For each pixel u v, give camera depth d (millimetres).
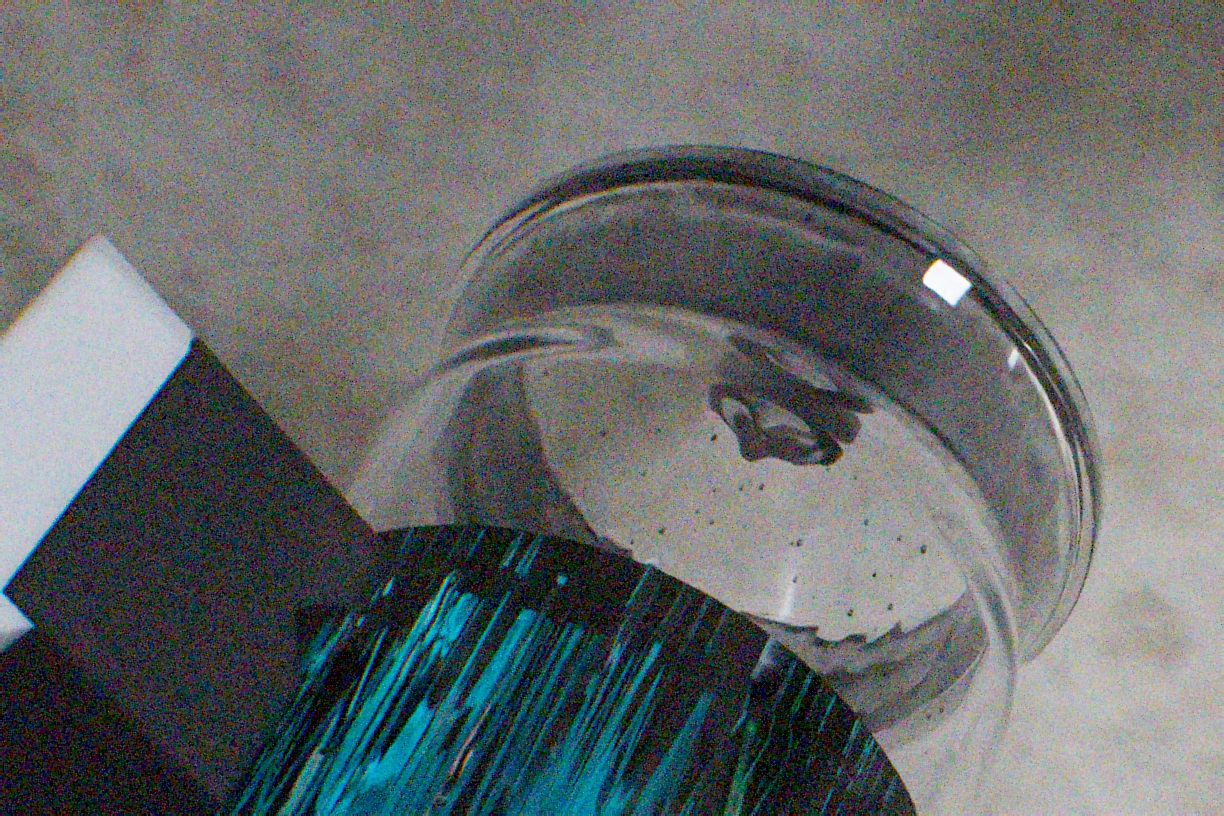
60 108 159
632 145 153
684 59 148
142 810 94
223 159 159
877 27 145
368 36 151
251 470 100
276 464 102
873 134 149
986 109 147
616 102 151
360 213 159
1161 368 155
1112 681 170
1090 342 155
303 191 159
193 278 165
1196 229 149
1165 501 161
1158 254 150
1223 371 154
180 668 94
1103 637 168
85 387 96
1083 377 156
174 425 98
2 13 155
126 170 161
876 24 145
